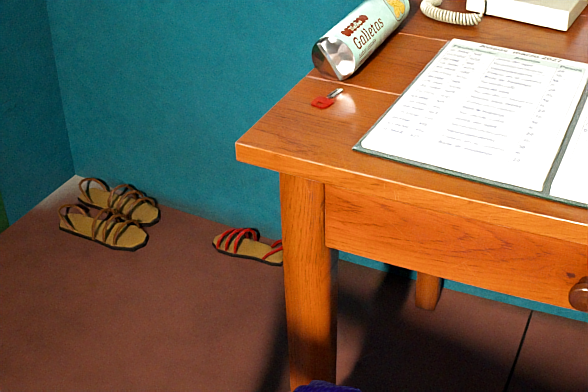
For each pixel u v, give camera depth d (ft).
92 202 6.266
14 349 4.750
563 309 4.934
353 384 4.517
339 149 2.580
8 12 5.722
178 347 4.830
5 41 5.736
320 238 2.777
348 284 5.397
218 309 5.175
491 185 2.345
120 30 5.818
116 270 5.552
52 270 5.531
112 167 6.456
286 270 2.921
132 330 4.969
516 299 5.079
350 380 4.549
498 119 2.662
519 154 2.448
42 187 6.346
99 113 6.276
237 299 5.270
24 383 4.475
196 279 5.470
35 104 6.144
